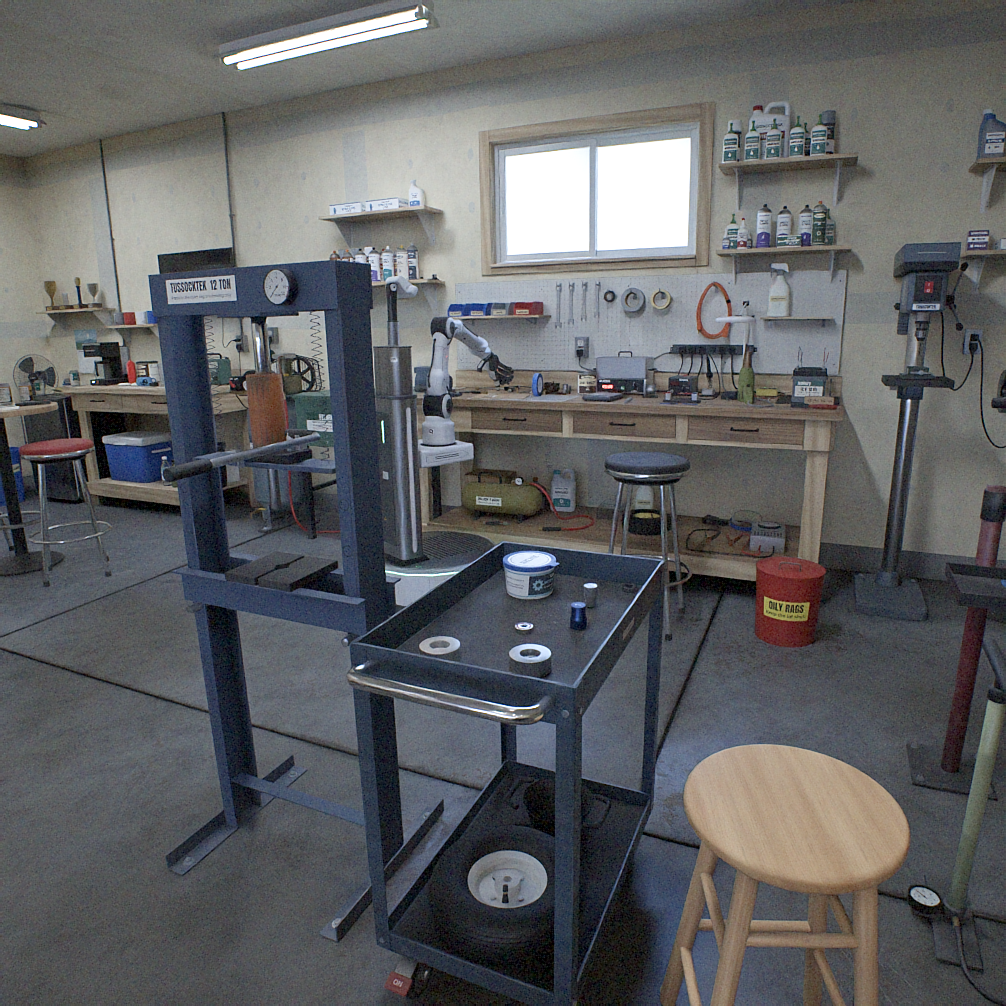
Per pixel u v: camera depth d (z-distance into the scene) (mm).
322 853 1777
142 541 4465
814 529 3168
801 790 1094
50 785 2041
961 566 1873
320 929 1543
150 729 2342
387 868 1673
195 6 3086
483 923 1279
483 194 4069
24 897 1619
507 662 1245
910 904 1523
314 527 4453
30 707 2478
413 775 2092
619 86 3641
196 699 2536
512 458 4401
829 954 1447
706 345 3715
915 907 1510
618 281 3860
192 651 2919
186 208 5008
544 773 1836
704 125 3510
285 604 1579
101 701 2522
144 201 5159
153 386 4963
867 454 3567
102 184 5296
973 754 2093
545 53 3753
